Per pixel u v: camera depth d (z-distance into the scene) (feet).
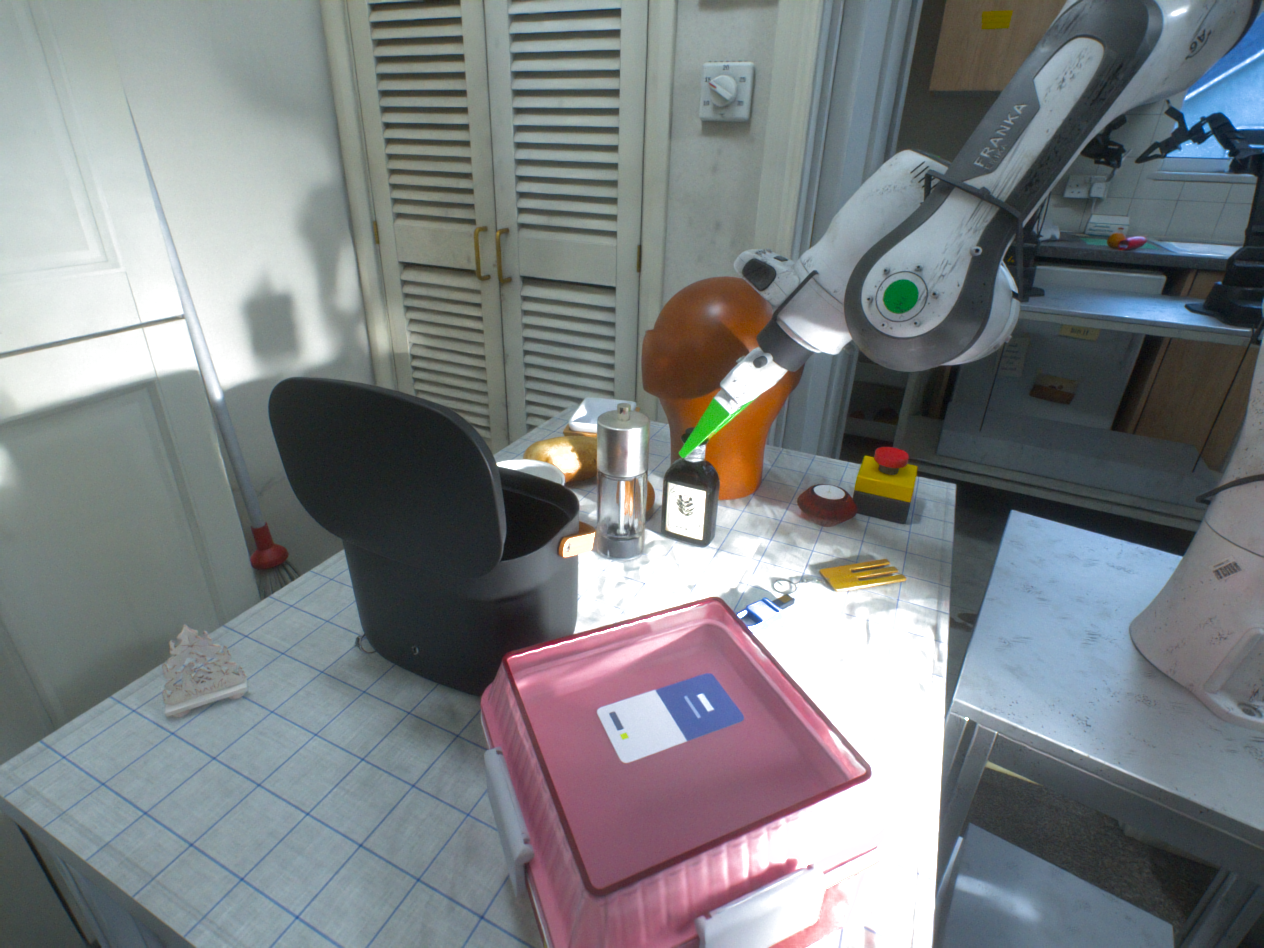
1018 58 7.778
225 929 1.264
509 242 4.450
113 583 3.018
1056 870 3.134
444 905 1.314
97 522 2.904
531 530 2.055
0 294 2.433
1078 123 1.320
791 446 4.593
